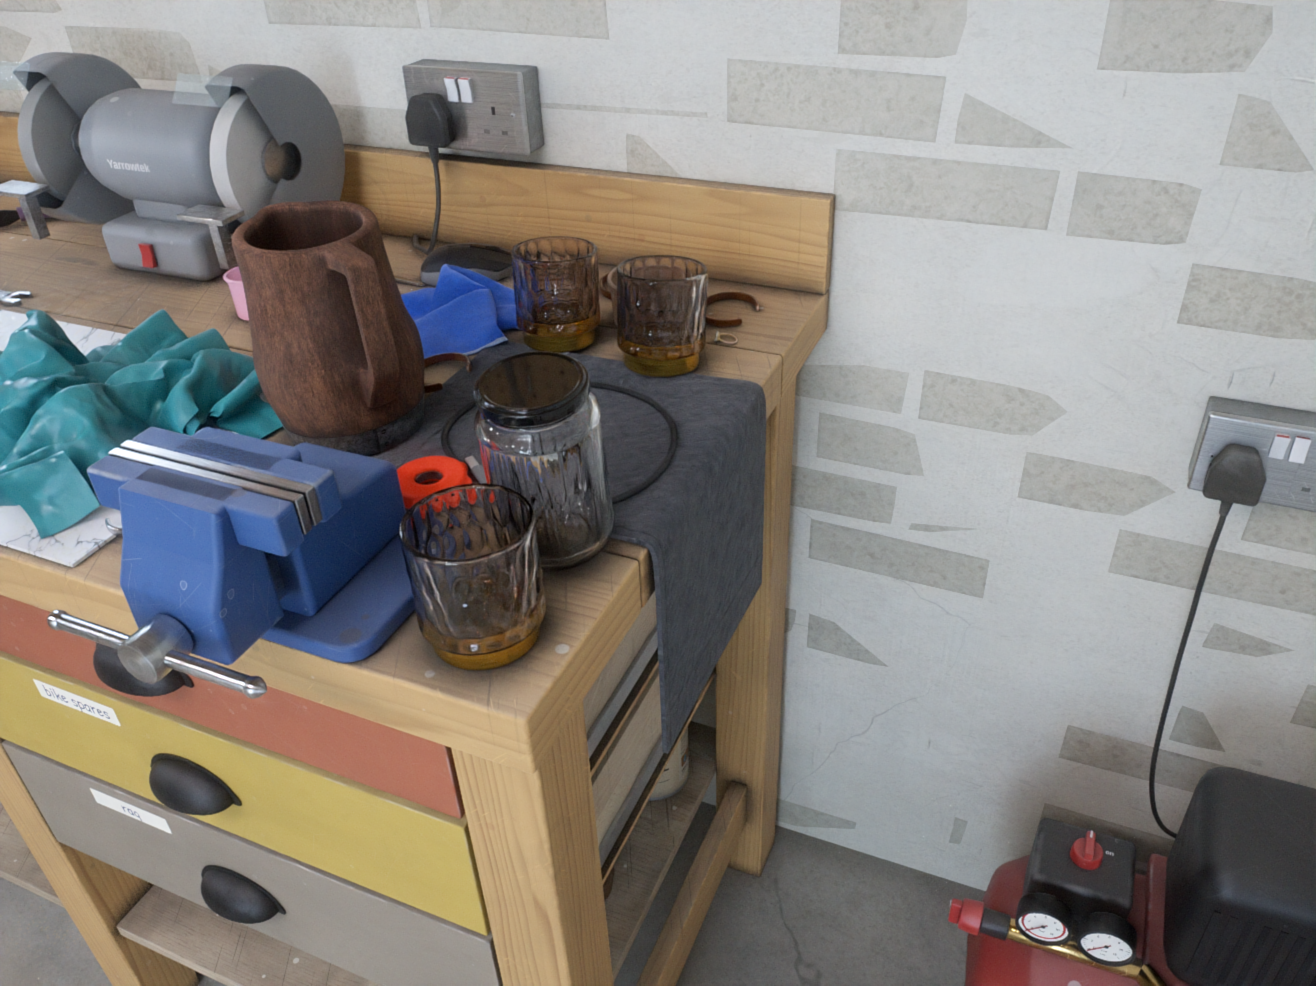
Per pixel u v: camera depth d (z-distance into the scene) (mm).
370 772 782
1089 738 1277
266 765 844
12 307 1119
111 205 1226
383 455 836
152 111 1090
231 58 1241
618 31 1036
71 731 966
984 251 1010
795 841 1585
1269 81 841
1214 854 952
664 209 1092
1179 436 1030
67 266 1211
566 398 632
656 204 1093
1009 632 1240
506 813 737
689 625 833
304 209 819
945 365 1090
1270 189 883
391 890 875
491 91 1081
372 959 970
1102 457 1075
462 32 1104
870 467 1194
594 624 670
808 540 1287
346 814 834
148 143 1086
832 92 985
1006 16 893
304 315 762
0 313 1097
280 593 651
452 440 852
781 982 1400
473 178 1165
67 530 765
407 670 638
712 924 1474
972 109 944
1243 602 1098
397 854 836
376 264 783
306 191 1130
